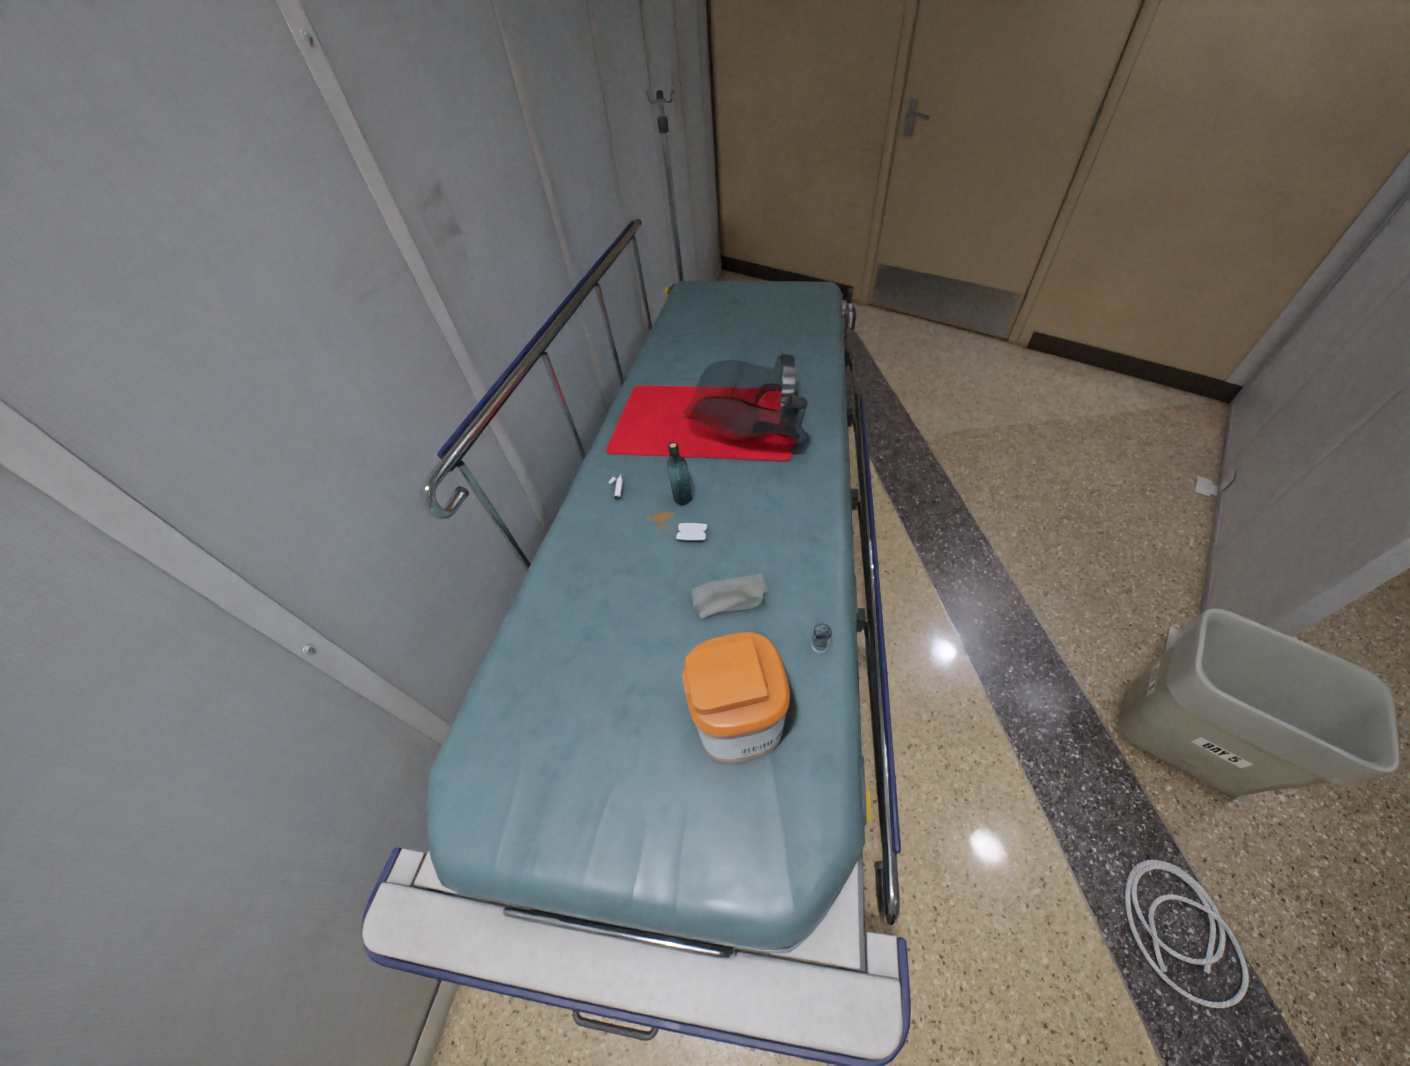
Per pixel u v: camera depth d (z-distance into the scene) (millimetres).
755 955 636
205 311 530
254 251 573
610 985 620
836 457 1098
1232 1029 961
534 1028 1020
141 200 465
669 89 2137
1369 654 1472
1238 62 1708
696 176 2761
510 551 1186
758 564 907
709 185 3111
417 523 878
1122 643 1543
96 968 469
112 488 462
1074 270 2416
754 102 2851
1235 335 2187
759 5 2521
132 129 452
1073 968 1041
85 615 451
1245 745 1097
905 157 2574
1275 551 1377
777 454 1109
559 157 1260
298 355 639
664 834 623
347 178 683
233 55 528
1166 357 2401
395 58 741
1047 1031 979
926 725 1406
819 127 2724
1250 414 2046
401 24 745
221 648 572
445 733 988
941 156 2473
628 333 1879
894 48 2298
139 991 505
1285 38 1612
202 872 564
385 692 826
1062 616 1619
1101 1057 948
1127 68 1887
